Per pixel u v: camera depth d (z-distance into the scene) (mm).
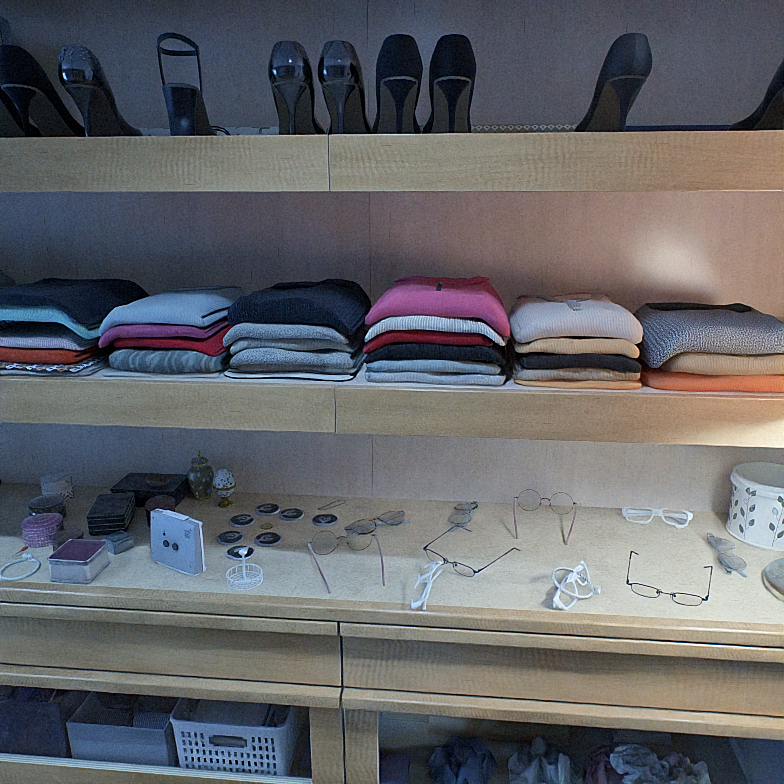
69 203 1559
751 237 1436
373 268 1531
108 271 1593
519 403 1127
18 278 1620
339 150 1048
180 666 1334
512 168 1031
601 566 1373
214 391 1174
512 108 1415
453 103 1090
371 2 1388
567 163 1021
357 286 1368
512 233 1481
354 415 1161
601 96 1119
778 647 1180
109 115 1225
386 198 1488
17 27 1468
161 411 1194
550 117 1412
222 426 1190
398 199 1486
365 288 1544
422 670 1282
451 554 1419
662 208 1438
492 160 1030
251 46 1432
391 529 1523
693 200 1427
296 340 1181
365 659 1288
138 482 1659
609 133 1005
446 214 1484
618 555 1414
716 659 1216
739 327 1121
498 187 1040
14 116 1234
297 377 1193
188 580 1327
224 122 1479
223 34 1432
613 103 1133
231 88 1459
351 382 1181
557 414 1125
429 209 1485
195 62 1452
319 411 1165
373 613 1235
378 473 1662
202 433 1679
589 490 1620
